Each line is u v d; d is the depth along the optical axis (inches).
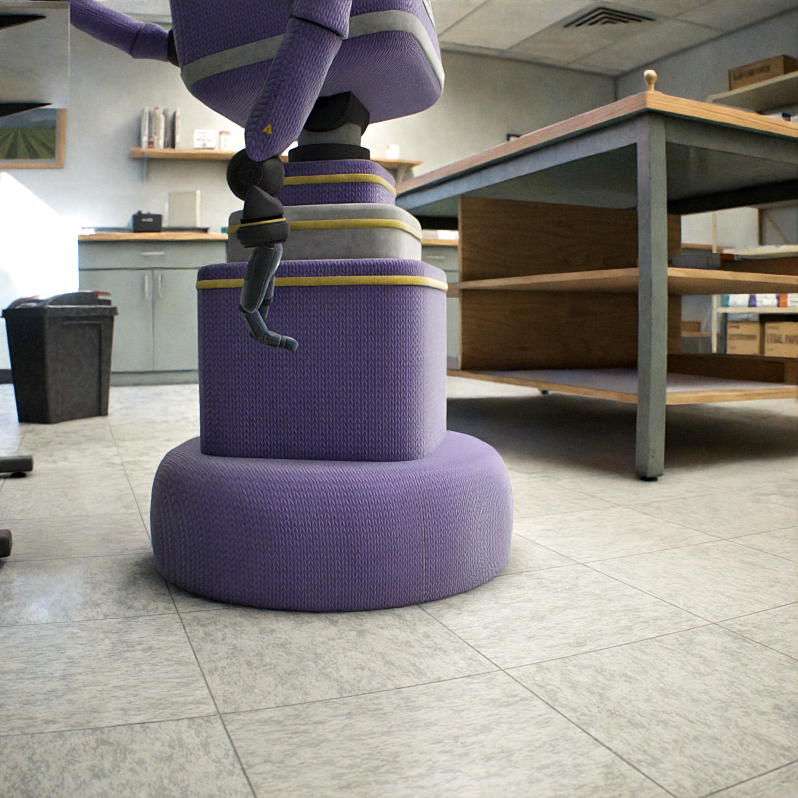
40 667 33.56
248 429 46.06
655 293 73.10
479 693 32.18
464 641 37.82
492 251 113.35
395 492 42.53
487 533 46.16
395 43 42.29
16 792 23.60
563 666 34.59
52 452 92.75
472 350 113.61
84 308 122.29
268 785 25.16
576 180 111.07
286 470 42.97
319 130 47.94
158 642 37.21
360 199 46.79
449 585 43.98
